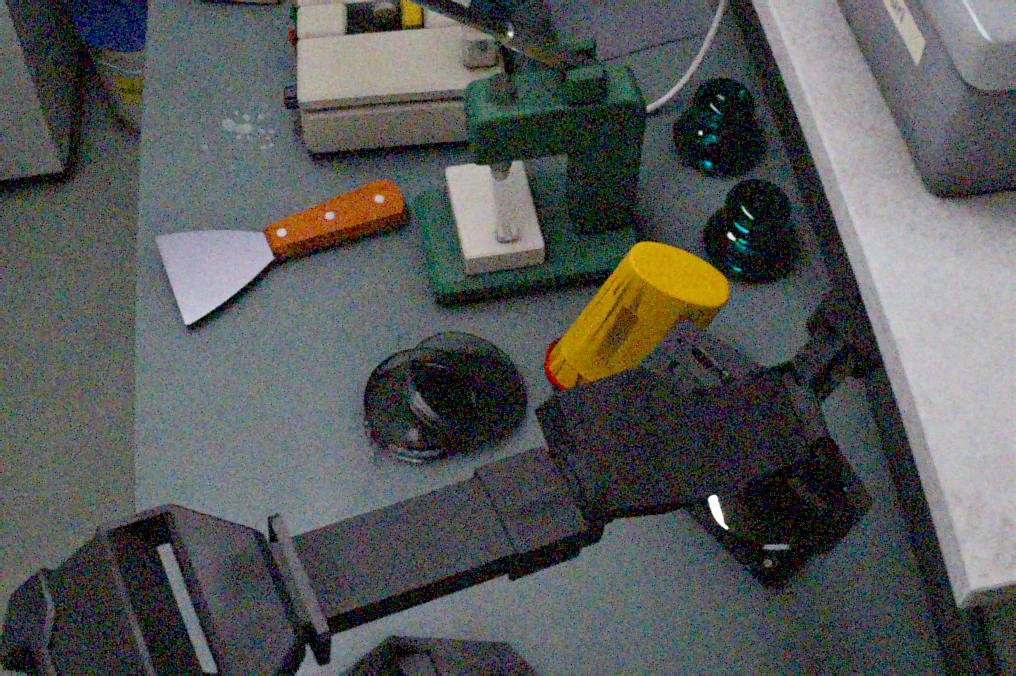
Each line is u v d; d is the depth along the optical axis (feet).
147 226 3.781
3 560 6.348
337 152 3.933
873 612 3.143
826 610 3.149
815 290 3.670
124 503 6.542
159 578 1.758
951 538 1.422
